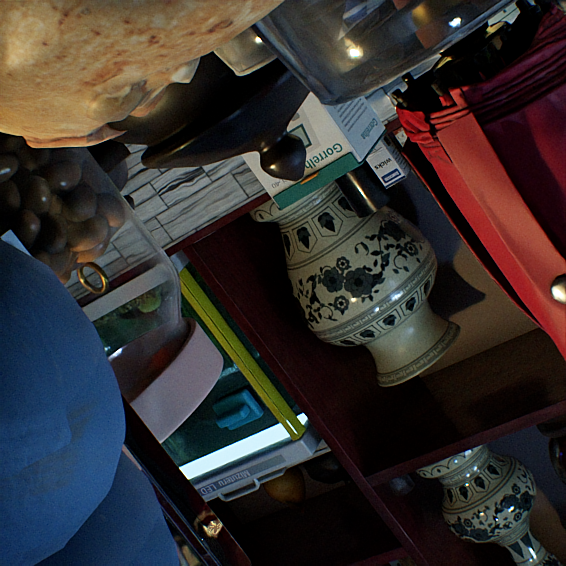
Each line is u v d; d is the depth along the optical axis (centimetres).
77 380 5.9
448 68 47.1
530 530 222.0
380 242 207.5
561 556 247.7
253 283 217.0
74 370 5.9
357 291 206.4
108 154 56.7
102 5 10.9
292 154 58.0
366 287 206.2
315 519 253.5
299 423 219.5
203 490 231.5
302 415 226.4
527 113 45.2
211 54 52.5
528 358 218.3
